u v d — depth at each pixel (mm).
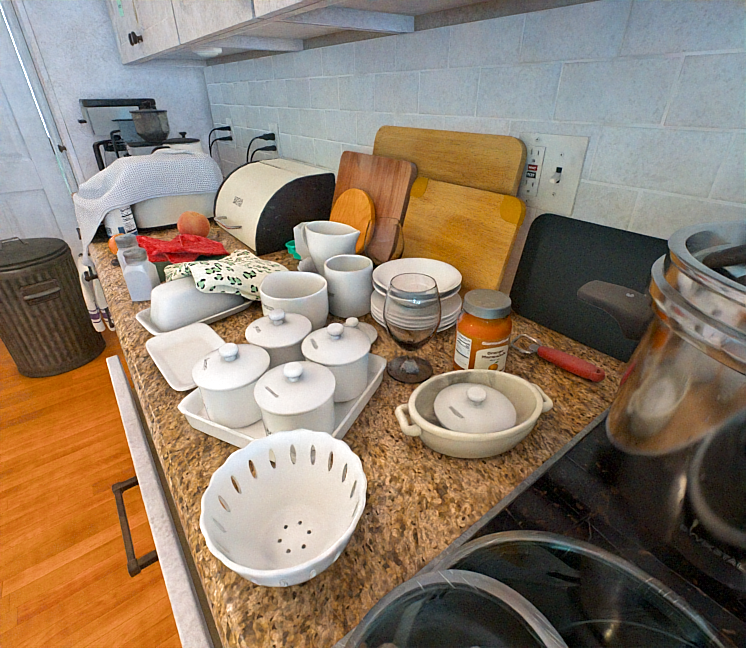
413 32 778
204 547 357
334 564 343
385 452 449
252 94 1433
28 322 1901
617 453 369
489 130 707
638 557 325
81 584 1178
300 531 352
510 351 622
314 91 1110
